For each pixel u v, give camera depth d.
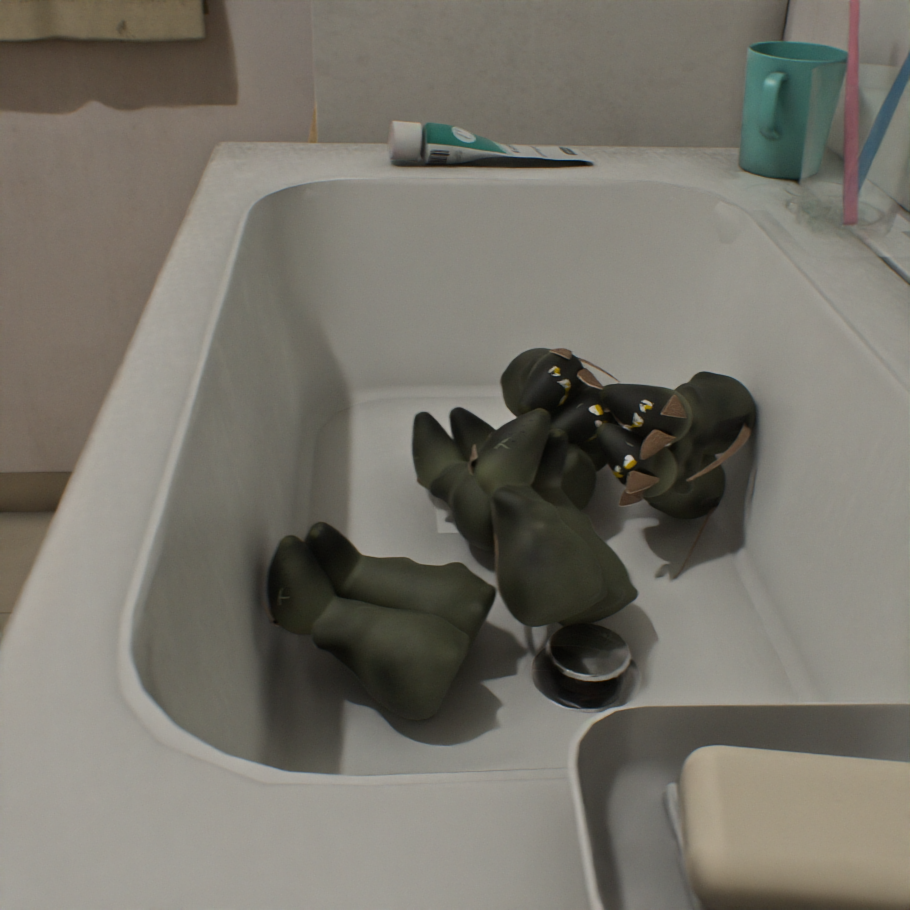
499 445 0.573
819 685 0.568
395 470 0.750
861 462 0.556
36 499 1.815
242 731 0.478
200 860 0.282
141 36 1.402
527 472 0.574
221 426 0.531
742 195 0.781
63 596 0.372
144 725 0.325
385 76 1.010
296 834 0.291
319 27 0.984
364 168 0.806
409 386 0.846
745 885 0.252
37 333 1.670
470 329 0.835
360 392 0.838
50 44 1.463
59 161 1.542
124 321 1.671
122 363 0.528
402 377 0.844
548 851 0.289
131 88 1.500
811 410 0.617
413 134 0.800
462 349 0.841
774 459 0.655
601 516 0.711
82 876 0.277
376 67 1.005
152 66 1.488
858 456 0.560
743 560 0.670
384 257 0.810
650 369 0.841
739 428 0.671
